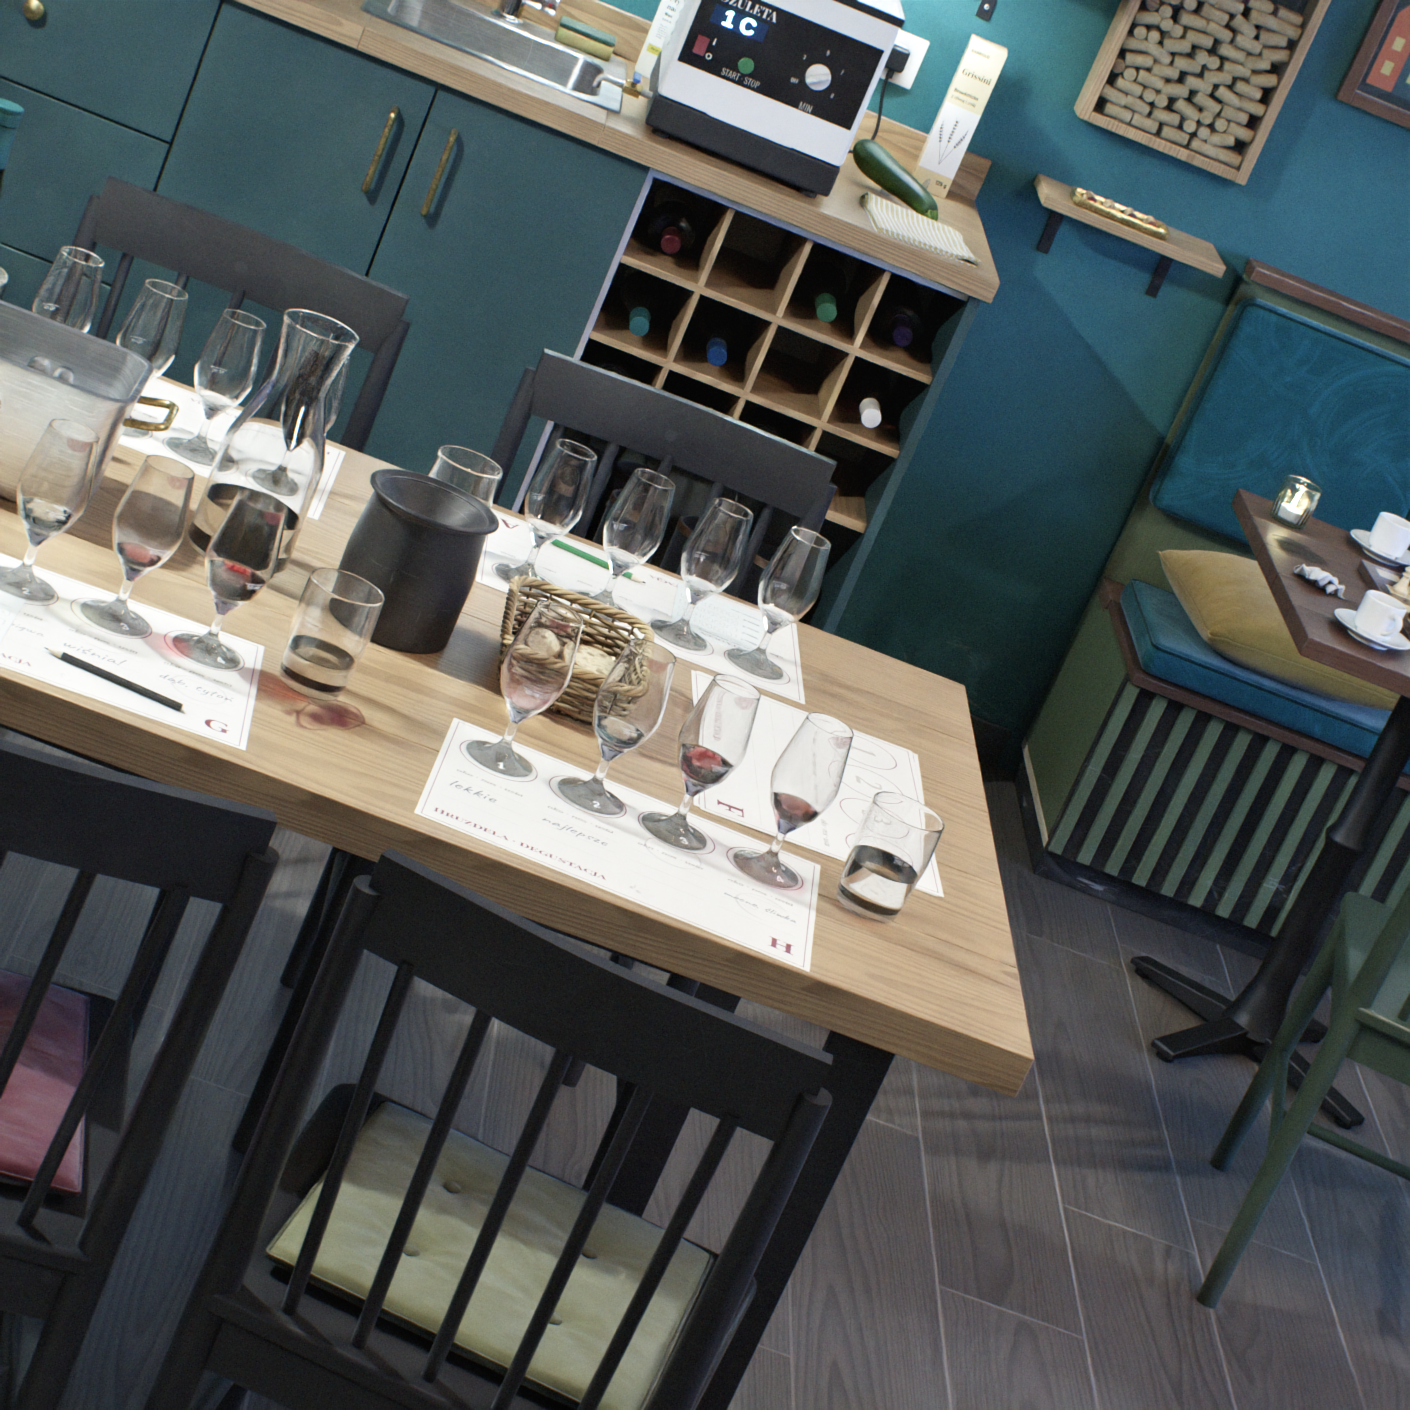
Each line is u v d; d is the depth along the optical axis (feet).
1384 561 17.608
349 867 12.499
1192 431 19.189
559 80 18.317
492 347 17.458
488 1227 8.876
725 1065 8.508
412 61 16.854
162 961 12.627
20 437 10.720
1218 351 19.086
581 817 10.319
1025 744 20.005
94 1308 9.135
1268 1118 17.038
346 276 13.231
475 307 17.386
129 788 8.356
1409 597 16.928
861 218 17.326
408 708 10.566
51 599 10.238
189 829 8.443
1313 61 18.763
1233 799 18.553
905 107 18.860
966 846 11.383
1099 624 19.340
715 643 12.236
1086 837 18.617
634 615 12.167
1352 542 17.760
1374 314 19.015
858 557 17.846
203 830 8.453
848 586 17.902
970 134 18.559
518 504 17.815
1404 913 14.292
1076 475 19.592
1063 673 19.744
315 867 15.360
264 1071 12.778
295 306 13.294
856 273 18.419
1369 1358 15.050
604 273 17.322
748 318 18.571
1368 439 19.192
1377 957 14.398
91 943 13.899
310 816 9.758
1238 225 19.082
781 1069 8.497
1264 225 19.082
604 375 13.372
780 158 17.163
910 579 19.815
